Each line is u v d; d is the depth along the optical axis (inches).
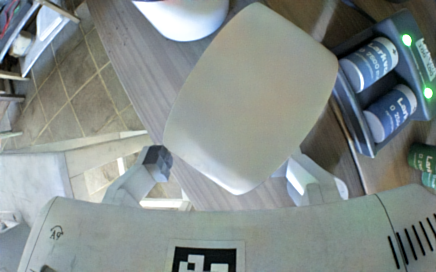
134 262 2.00
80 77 44.02
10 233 7.14
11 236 7.07
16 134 45.76
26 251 2.10
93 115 44.57
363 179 6.35
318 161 6.49
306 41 2.67
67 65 44.20
